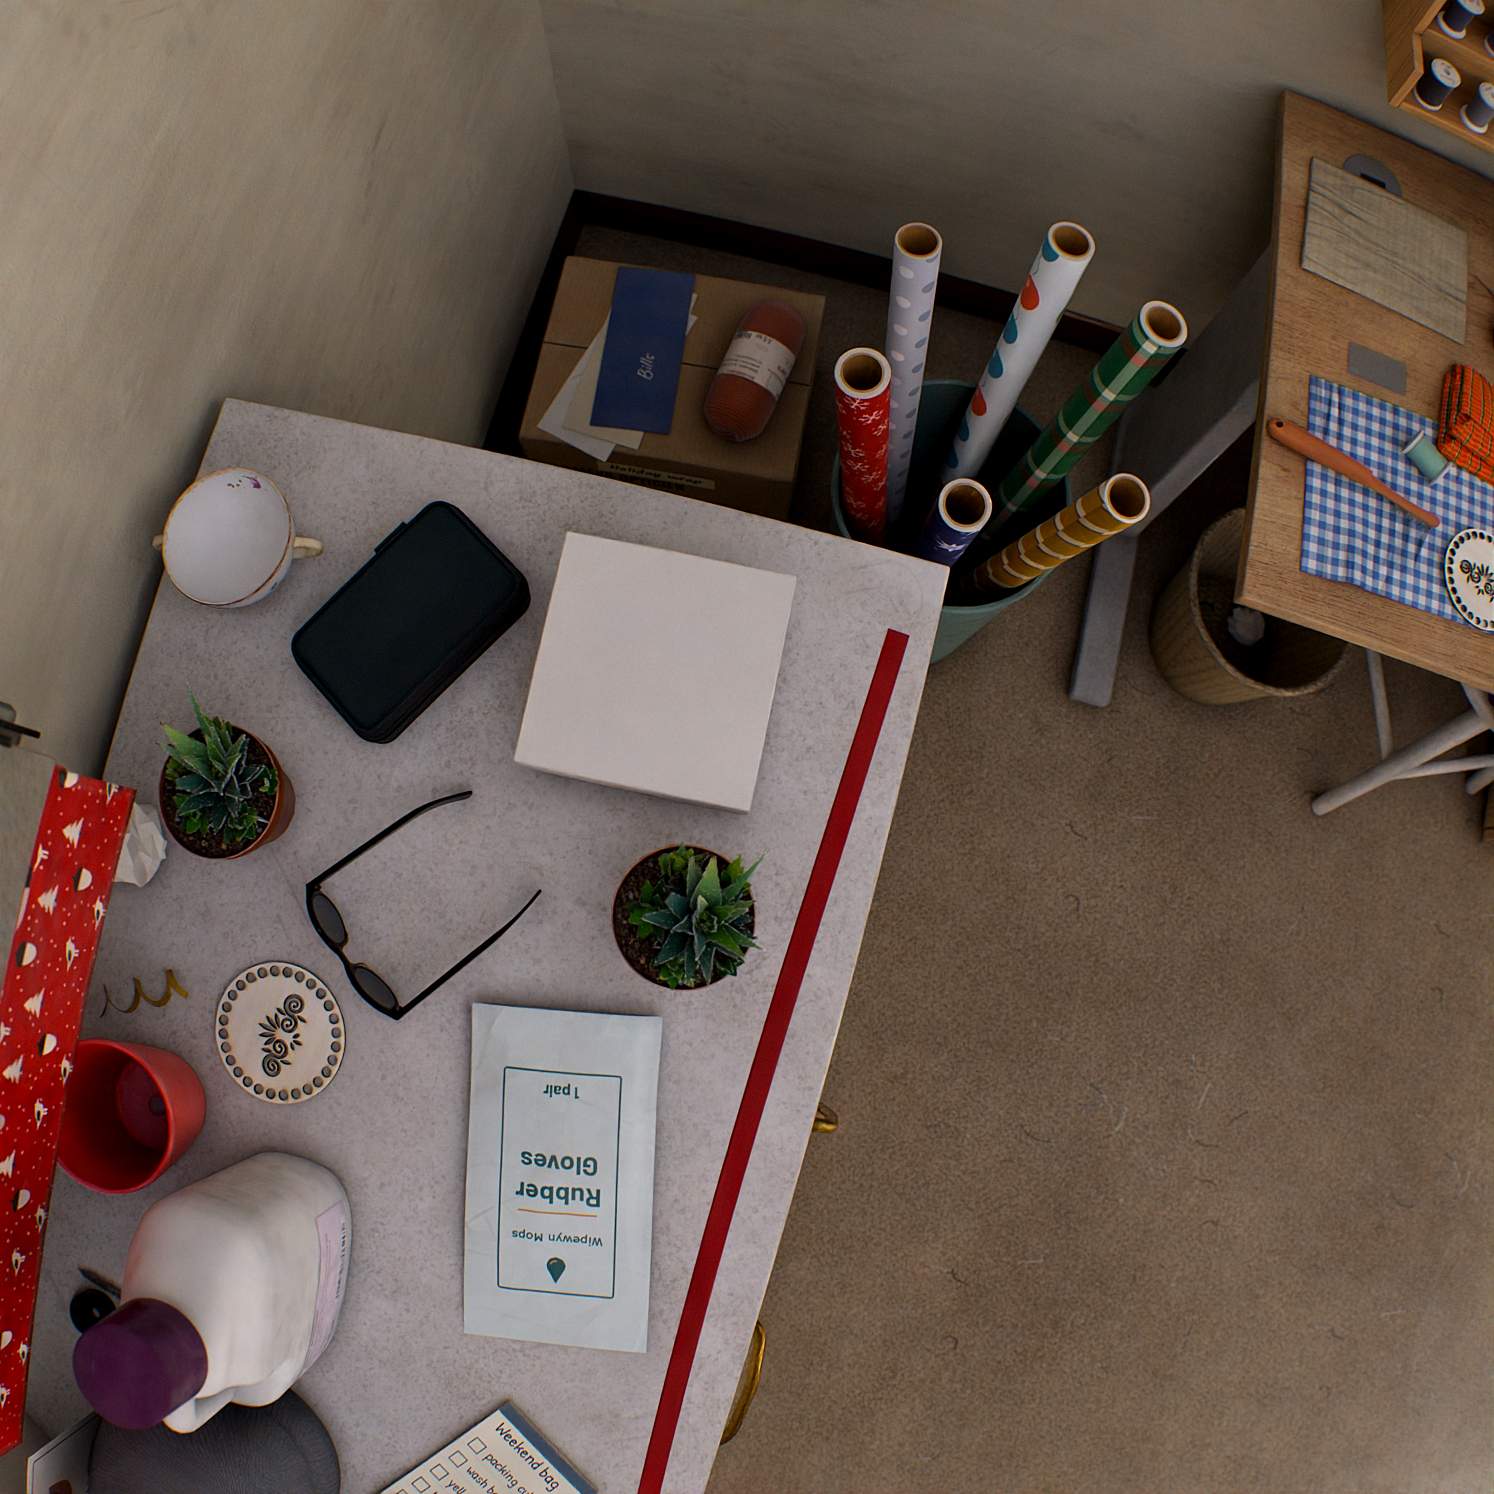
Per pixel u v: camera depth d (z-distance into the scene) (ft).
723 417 5.024
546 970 2.771
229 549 2.873
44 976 2.073
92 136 2.089
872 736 2.834
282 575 2.746
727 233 5.951
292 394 3.509
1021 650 5.866
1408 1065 5.578
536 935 2.782
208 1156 2.714
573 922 2.785
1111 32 3.768
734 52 4.522
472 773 2.830
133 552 2.842
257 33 2.548
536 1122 2.664
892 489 4.996
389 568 2.745
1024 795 5.776
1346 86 3.552
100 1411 1.760
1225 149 4.185
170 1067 2.562
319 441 2.939
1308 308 3.504
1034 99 4.302
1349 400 3.453
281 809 2.601
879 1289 5.478
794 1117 2.725
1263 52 3.567
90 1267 2.673
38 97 1.864
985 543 5.096
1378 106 3.576
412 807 2.821
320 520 2.912
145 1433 2.207
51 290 2.157
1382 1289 5.421
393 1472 2.609
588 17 4.477
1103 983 5.658
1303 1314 5.416
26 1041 2.035
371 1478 2.606
